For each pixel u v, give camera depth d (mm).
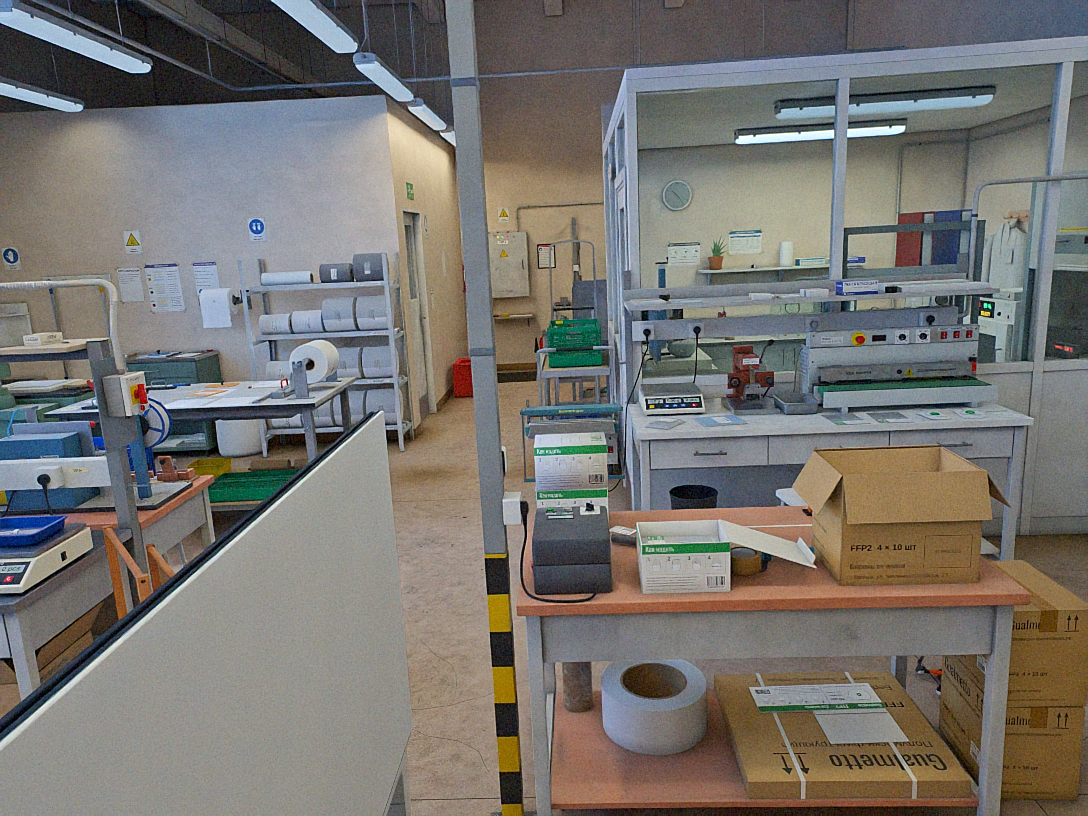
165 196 6893
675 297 4128
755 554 2182
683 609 2037
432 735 2846
